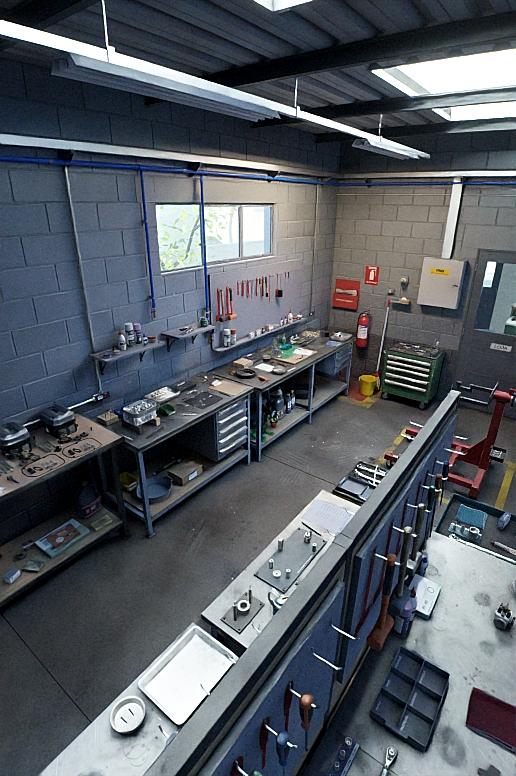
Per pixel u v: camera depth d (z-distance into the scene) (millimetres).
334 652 1142
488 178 4663
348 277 6108
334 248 6090
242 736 741
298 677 926
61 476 3367
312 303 5995
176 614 2783
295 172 4667
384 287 5830
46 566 2893
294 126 4541
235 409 3981
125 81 1607
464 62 2713
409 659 1614
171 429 3300
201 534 3476
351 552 1086
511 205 4616
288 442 4832
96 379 3410
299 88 3033
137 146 3170
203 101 1936
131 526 3553
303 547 2156
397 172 5230
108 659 2488
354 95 3205
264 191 4519
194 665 1595
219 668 1586
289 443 4812
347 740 1345
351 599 1188
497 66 2761
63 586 2974
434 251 5278
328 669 1139
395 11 1768
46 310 2931
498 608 1732
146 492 3274
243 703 759
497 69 2823
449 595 1892
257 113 2165
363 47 2153
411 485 1413
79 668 2433
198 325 4079
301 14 1897
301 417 5025
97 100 2828
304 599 914
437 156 4900
